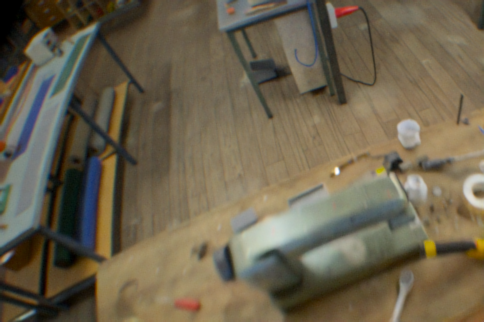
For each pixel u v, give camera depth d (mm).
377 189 720
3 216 1025
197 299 886
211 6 3350
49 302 1476
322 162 2194
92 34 1772
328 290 886
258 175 2142
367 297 904
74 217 1695
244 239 656
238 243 677
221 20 1638
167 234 980
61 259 1502
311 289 836
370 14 3091
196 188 2094
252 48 2668
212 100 2505
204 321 857
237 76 2644
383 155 1121
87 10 3354
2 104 1414
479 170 1108
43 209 1786
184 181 2121
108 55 3022
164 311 864
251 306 883
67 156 2020
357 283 922
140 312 857
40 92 1465
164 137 2323
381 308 891
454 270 944
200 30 3076
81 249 1346
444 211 1032
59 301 1569
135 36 3169
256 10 1654
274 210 1026
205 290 899
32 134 1277
